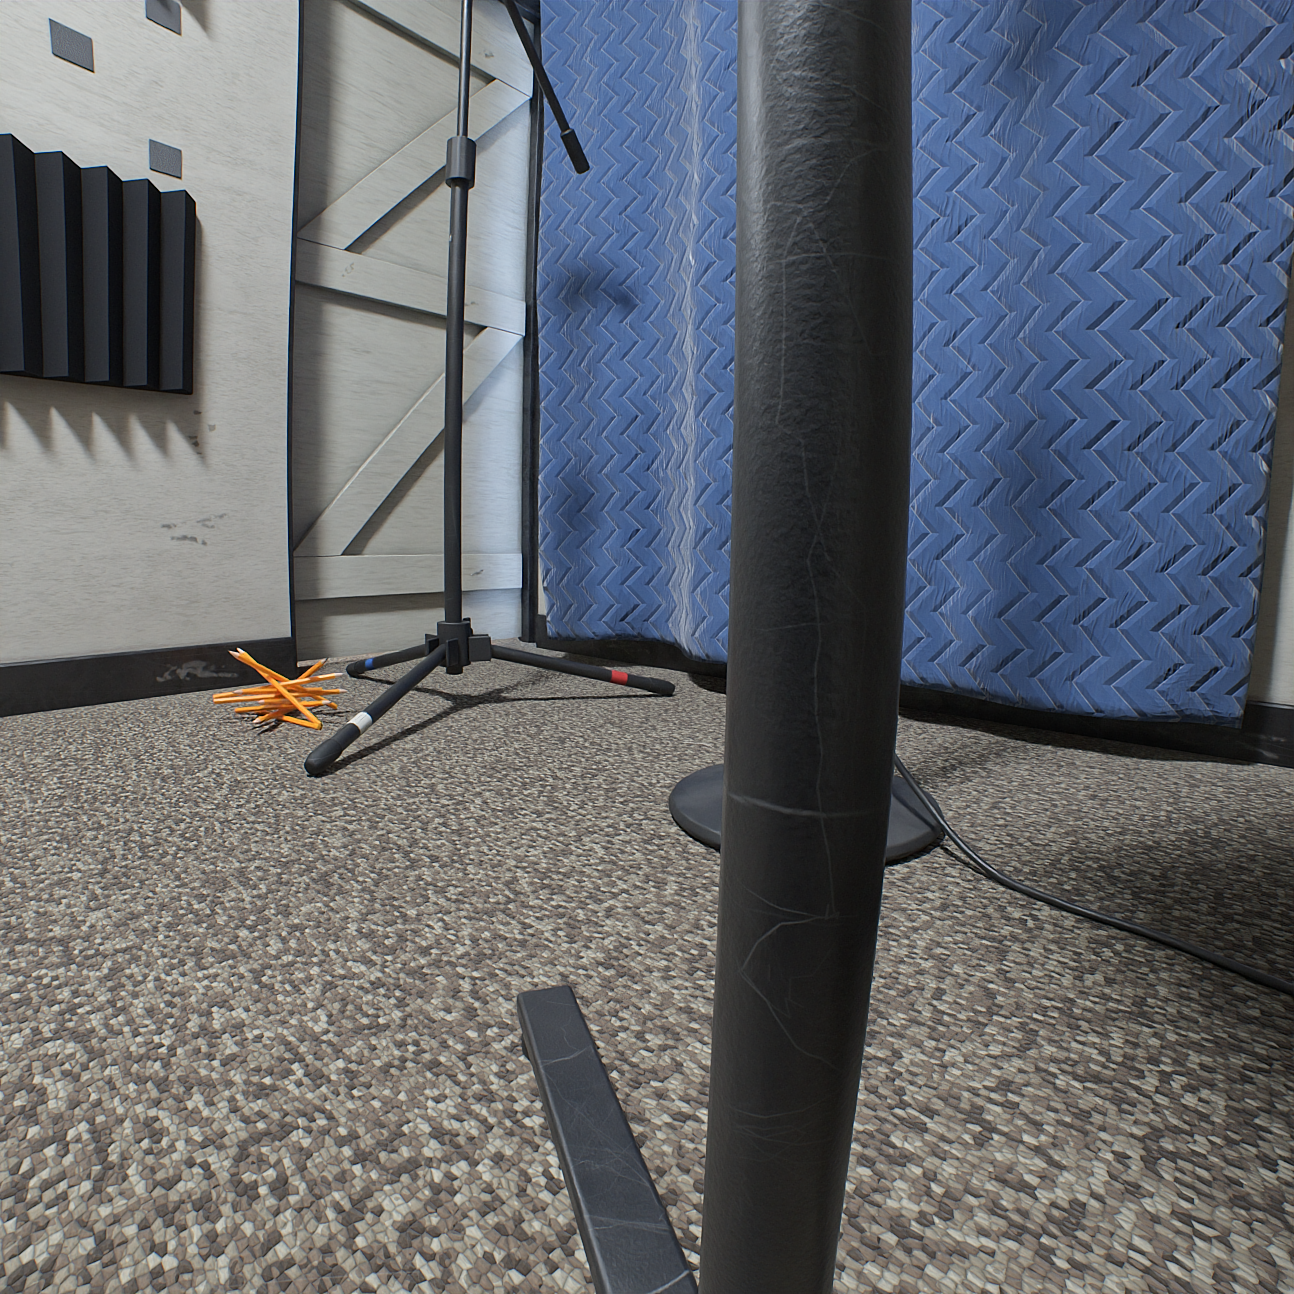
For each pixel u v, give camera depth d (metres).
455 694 1.121
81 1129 0.256
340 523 1.333
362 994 0.361
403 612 1.477
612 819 0.627
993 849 0.561
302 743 0.823
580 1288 0.207
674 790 0.657
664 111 1.203
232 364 1.072
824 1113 0.100
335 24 1.197
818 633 0.090
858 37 0.080
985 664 0.882
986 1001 0.361
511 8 0.921
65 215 0.837
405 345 1.409
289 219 1.105
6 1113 0.261
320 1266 0.210
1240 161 0.674
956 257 0.865
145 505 0.999
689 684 1.241
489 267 1.538
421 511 1.485
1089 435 0.777
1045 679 0.835
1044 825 0.608
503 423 1.621
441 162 1.392
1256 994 0.352
